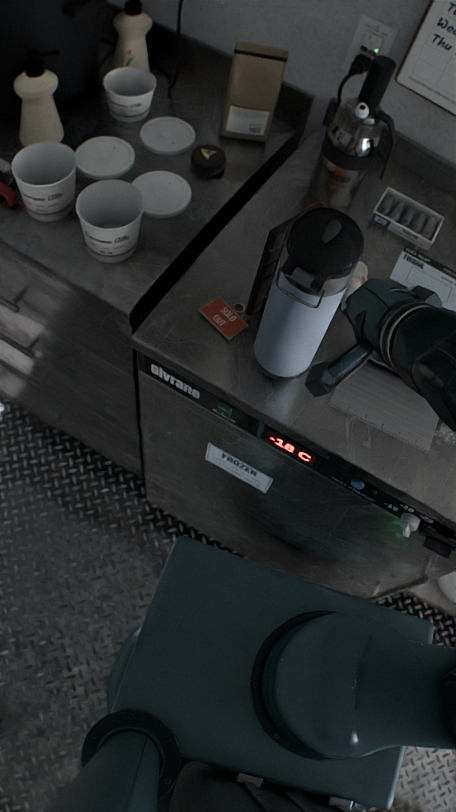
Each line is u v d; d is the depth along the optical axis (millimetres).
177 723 484
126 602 1427
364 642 483
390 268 913
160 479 1211
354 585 1247
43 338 996
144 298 793
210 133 935
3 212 757
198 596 533
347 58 883
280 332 672
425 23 766
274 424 766
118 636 1390
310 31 866
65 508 1460
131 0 785
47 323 936
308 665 469
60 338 964
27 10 649
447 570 955
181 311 769
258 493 1023
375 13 801
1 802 1143
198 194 877
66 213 785
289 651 469
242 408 766
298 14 845
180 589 530
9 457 1454
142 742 407
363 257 904
